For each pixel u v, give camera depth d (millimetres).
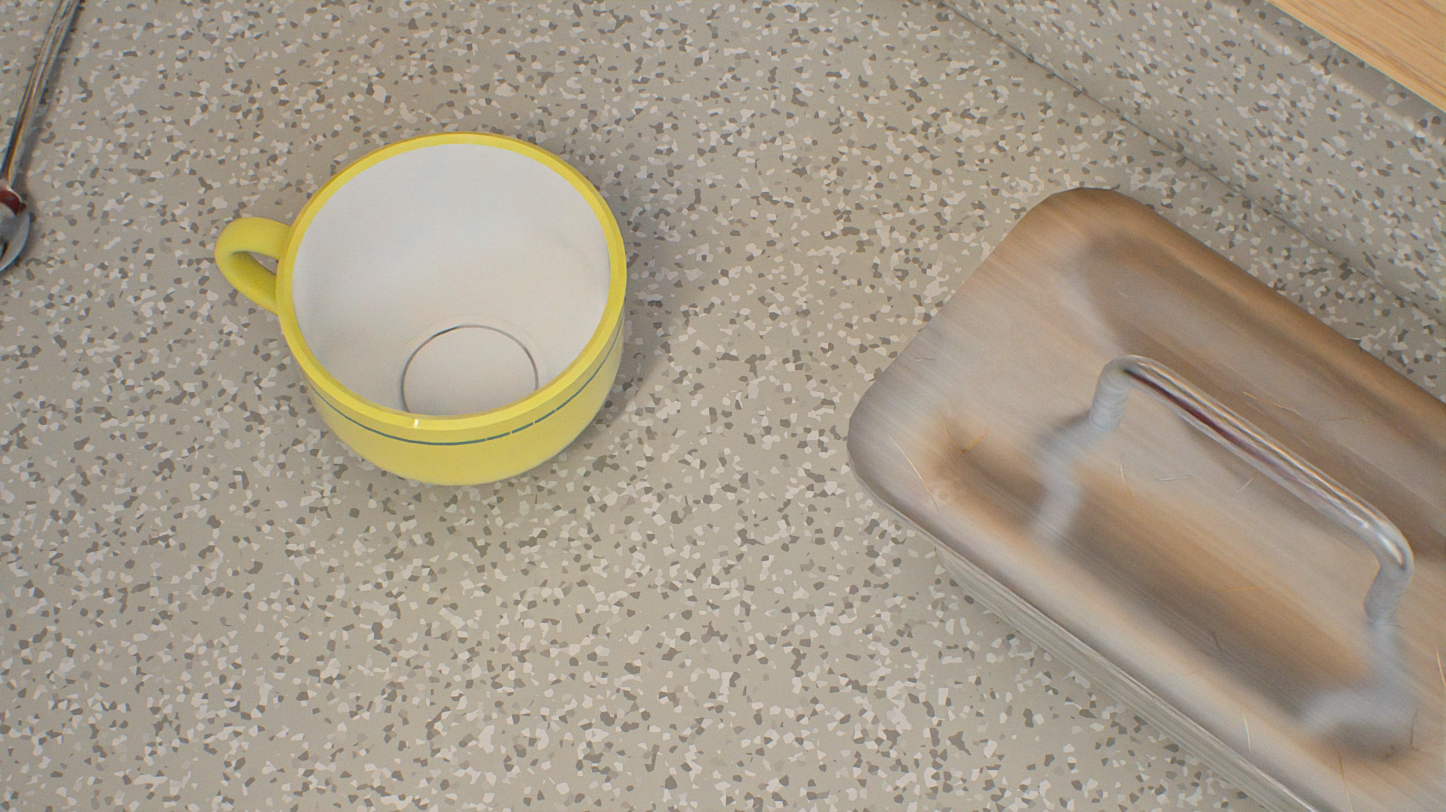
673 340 716
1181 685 596
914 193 738
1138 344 643
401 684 670
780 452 700
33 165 745
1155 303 648
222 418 706
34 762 660
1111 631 602
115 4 772
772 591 681
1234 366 640
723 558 686
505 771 659
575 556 686
